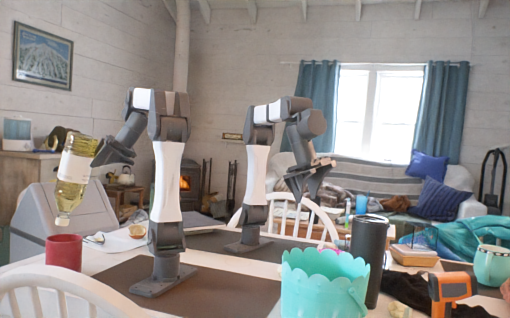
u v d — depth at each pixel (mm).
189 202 4746
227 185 4879
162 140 927
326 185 3978
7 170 2927
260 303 879
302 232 2962
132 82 4602
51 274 587
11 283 626
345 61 4746
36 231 1679
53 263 912
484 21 4272
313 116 974
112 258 1114
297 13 4906
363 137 4709
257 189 1272
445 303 742
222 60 5242
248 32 5112
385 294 992
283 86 5002
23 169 2890
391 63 4498
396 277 996
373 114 4662
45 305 876
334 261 908
